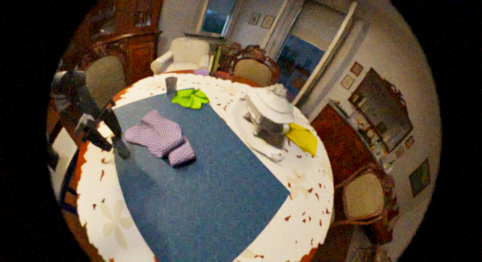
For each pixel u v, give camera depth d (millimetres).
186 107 466
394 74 587
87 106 88
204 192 282
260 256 200
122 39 668
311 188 417
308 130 720
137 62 1216
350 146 1340
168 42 1643
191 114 450
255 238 235
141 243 119
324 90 1743
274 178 392
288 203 340
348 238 875
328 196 412
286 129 396
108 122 152
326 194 418
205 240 197
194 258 153
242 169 373
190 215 227
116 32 507
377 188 446
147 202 197
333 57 1361
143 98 401
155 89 469
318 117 1602
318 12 1116
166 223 187
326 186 452
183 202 242
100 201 111
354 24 727
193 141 374
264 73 1023
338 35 835
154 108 394
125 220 133
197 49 1636
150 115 332
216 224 235
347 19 589
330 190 440
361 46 877
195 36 1952
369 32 598
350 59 1153
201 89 600
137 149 268
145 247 117
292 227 282
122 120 292
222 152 389
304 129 690
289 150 524
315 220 315
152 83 491
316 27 1349
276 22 1310
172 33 1536
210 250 182
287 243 240
